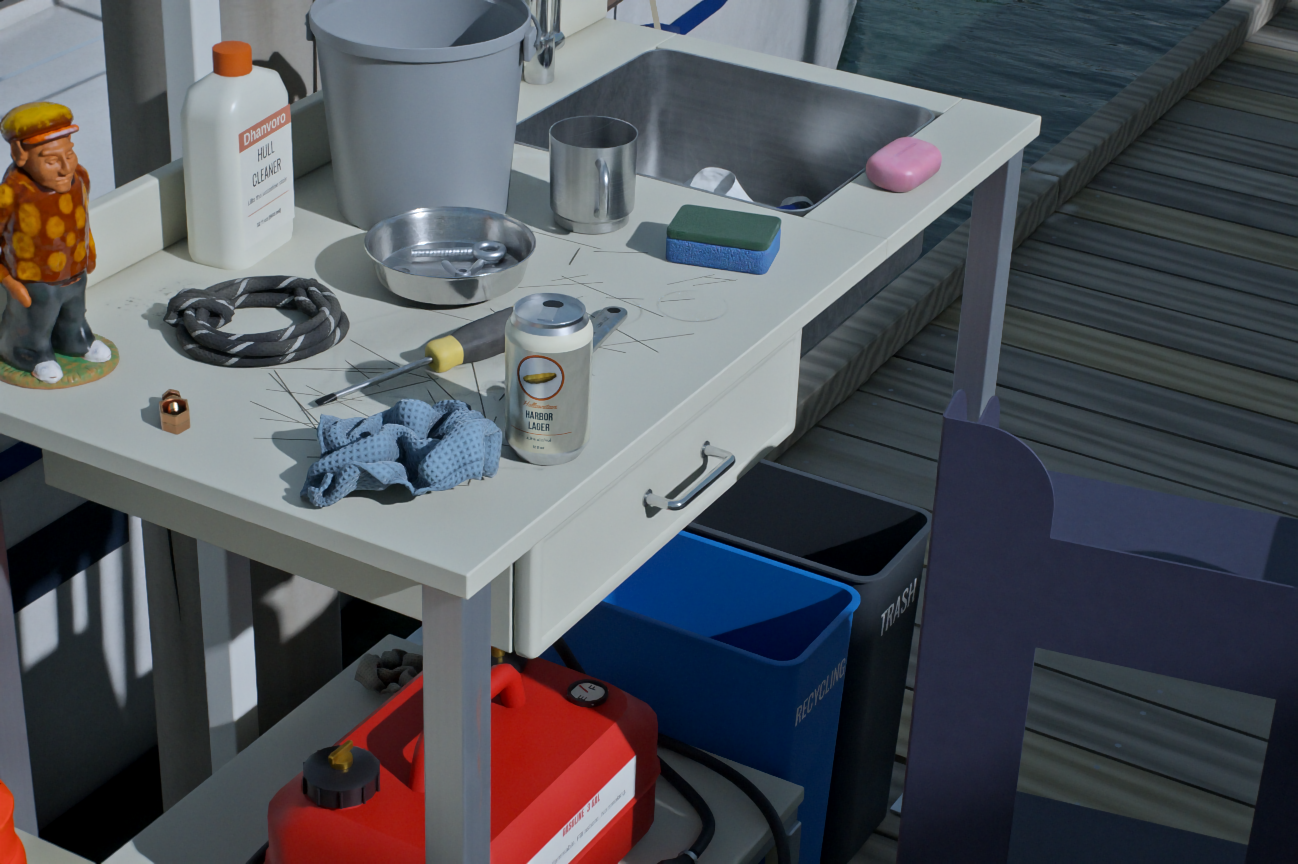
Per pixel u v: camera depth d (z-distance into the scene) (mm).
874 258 2224
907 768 2078
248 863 2332
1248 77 5274
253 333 2026
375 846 2144
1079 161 4602
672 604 2736
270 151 2126
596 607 2571
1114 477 3693
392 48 2095
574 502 1821
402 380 1961
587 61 2629
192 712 2818
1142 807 2970
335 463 1776
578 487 1821
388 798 2190
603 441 1883
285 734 2539
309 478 1789
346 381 1956
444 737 1803
